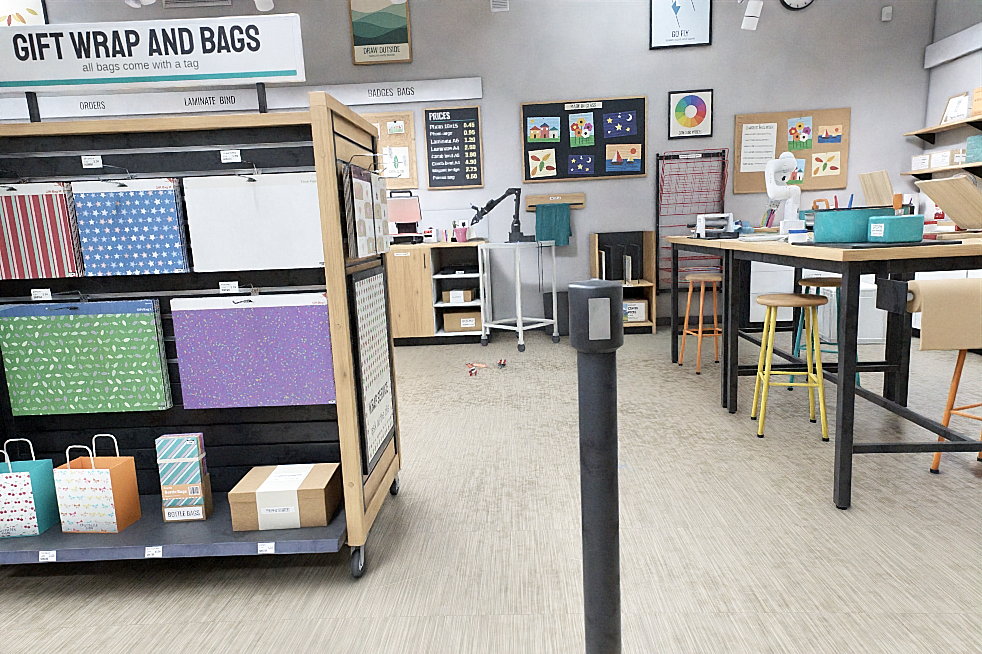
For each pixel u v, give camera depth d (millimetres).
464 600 1739
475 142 5802
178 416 2105
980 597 1678
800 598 1691
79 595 1874
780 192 3730
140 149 1972
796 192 3714
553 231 5823
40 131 1939
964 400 3332
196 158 1965
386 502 2383
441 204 5928
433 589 1799
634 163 5775
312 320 1979
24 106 5913
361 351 1888
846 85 5619
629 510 2228
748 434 2945
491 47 5685
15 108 5919
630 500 2307
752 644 1520
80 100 5882
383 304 2215
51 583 1950
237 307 1982
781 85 5639
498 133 5802
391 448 2326
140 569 1998
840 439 2136
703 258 5559
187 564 2011
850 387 2103
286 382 2016
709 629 1578
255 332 1993
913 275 3109
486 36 5672
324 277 2009
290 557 2017
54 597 1873
